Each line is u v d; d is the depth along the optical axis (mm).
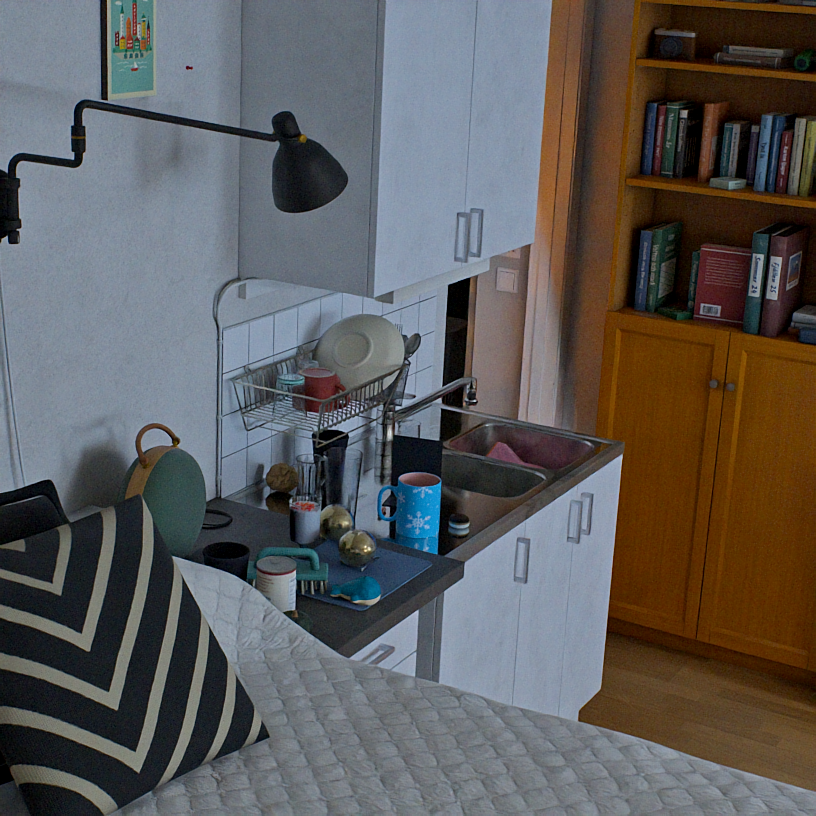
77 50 2870
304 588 3063
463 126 3502
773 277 4519
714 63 4529
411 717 2398
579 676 4155
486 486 3947
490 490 3943
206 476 3496
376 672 2569
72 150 2625
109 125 2986
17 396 2903
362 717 2408
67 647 2090
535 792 2190
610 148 4967
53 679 2062
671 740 4415
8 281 2825
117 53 2942
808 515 4609
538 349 5165
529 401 5229
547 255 5067
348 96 3205
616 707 4589
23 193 2816
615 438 4865
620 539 4941
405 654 3122
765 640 4773
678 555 4853
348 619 2952
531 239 3941
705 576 4816
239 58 3310
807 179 4470
